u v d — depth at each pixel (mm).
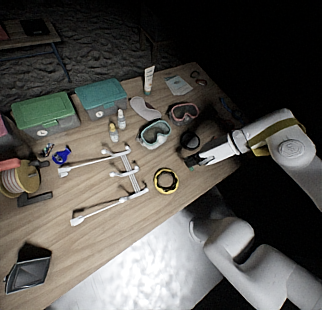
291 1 2710
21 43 1181
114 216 521
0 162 360
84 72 1766
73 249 463
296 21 3597
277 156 315
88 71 1783
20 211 480
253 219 1365
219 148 408
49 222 481
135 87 798
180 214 724
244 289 340
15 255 434
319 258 1319
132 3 2656
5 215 469
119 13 2443
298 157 287
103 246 479
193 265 644
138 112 725
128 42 2158
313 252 1333
